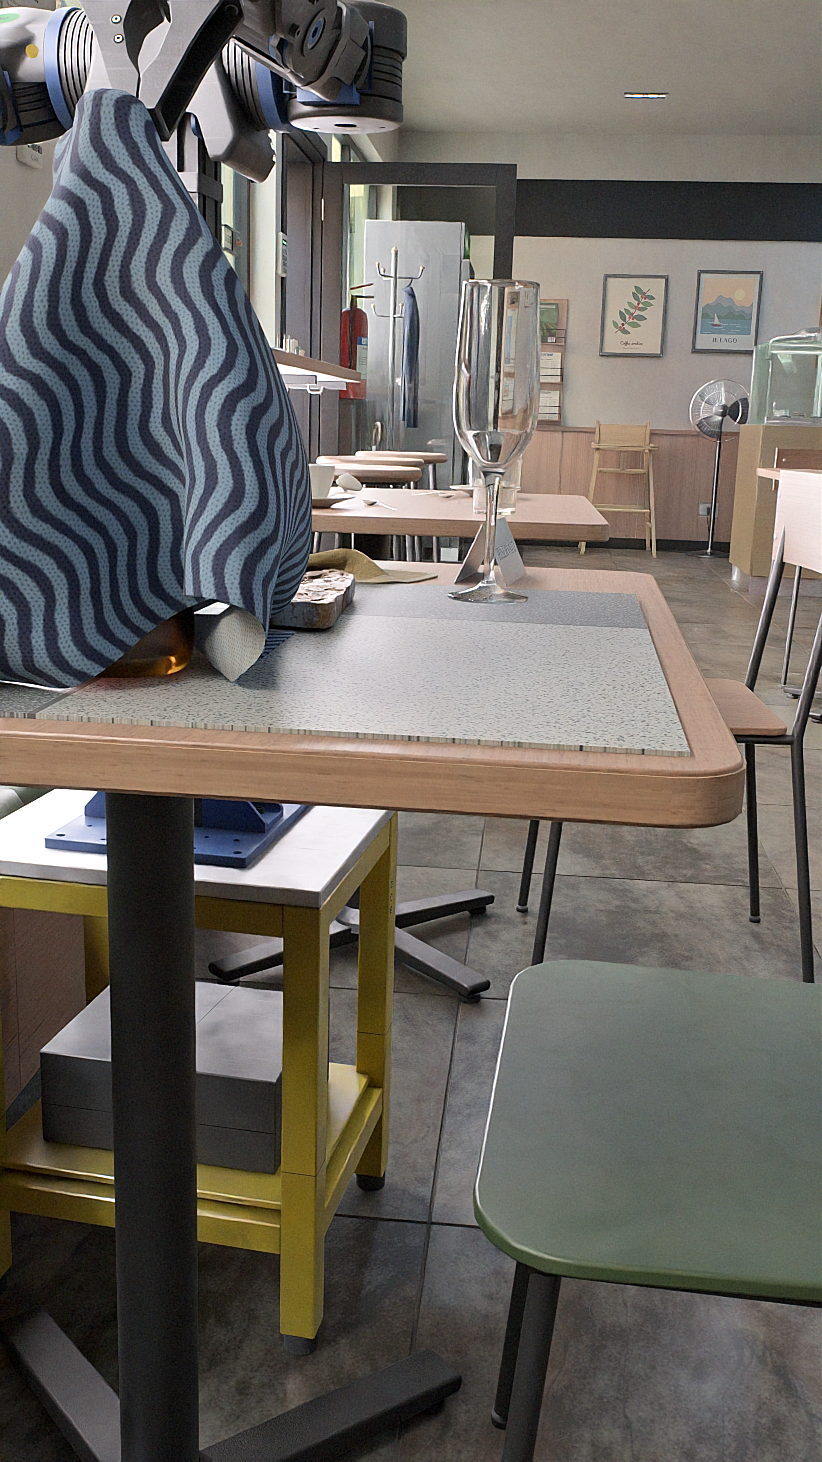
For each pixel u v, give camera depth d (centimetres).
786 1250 70.4
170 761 52.2
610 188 899.6
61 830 126.3
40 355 56.4
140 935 89.5
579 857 273.3
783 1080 88.7
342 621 82.1
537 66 731.0
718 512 942.6
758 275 904.4
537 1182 76.0
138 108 58.7
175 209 58.0
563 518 180.0
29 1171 131.1
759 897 239.4
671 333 919.2
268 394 58.3
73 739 52.6
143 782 52.5
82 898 120.3
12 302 56.5
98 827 127.5
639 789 50.1
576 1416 119.4
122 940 90.0
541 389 935.1
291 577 68.3
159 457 60.1
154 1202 94.2
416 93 799.9
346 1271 138.7
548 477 948.8
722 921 240.3
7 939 154.2
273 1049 133.4
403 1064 183.5
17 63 114.1
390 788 51.3
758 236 897.3
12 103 114.9
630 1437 117.2
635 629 82.5
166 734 53.1
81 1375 116.8
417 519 173.0
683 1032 95.3
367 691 61.4
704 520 944.8
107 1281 136.0
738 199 893.3
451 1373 119.4
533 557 876.5
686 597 694.8
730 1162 78.6
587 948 226.1
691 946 228.3
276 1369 124.2
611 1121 82.9
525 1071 88.9
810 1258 69.7
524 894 240.8
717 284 908.3
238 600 54.4
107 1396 114.1
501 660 70.4
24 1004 160.7
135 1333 96.9
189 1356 98.8
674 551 941.6
